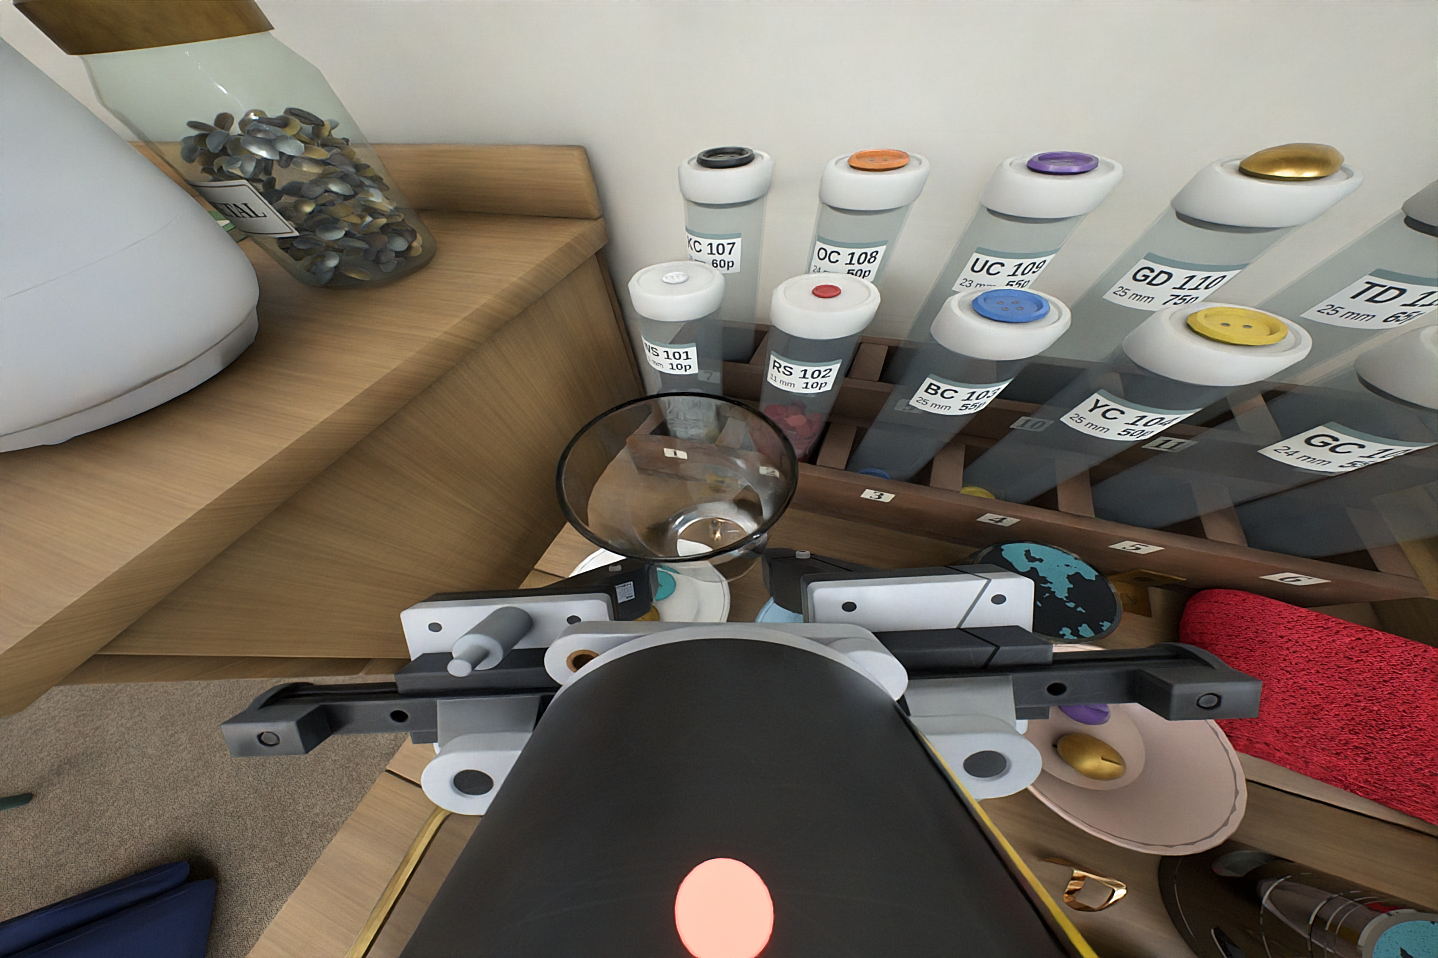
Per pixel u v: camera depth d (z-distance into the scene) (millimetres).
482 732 65
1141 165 195
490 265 251
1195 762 180
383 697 76
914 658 73
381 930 165
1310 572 186
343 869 189
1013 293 145
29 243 123
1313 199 125
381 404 192
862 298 154
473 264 254
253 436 168
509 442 298
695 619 243
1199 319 128
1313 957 125
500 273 244
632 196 281
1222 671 68
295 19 242
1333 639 187
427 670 77
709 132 233
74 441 174
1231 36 156
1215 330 125
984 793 57
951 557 262
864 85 197
